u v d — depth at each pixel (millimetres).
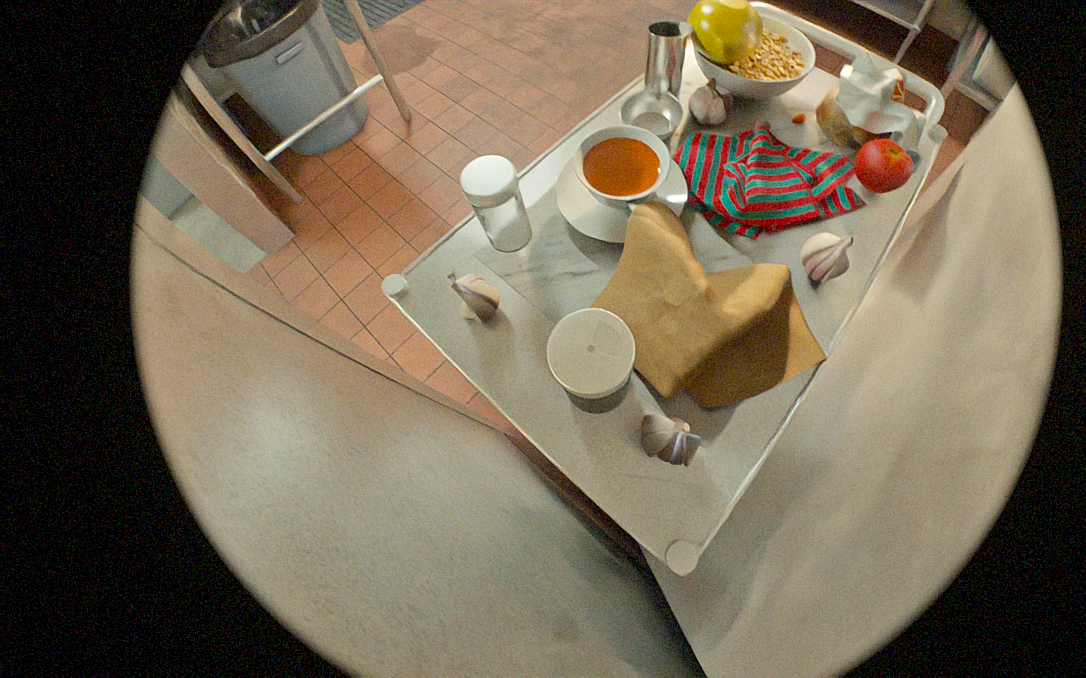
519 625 199
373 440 269
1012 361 189
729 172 446
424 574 174
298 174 1635
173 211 1578
